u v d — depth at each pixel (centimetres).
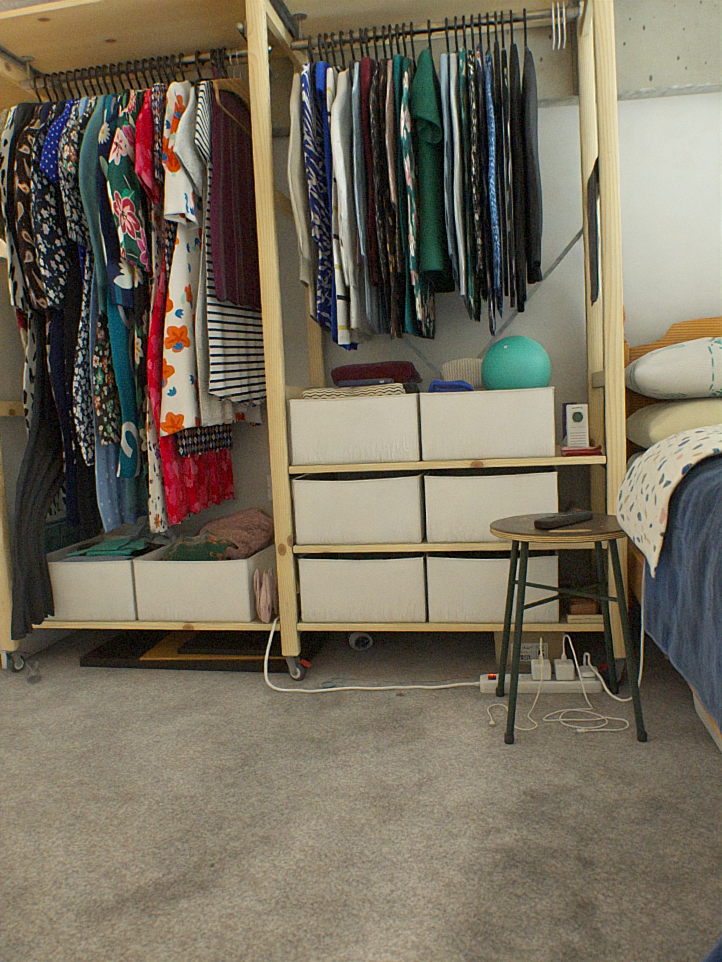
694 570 118.4
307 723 187.7
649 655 223.3
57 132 209.8
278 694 207.6
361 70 199.6
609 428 195.0
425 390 259.7
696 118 236.6
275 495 211.8
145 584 222.5
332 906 117.7
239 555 230.7
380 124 203.2
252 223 240.9
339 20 225.3
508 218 192.7
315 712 194.2
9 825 145.0
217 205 211.1
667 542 141.0
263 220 204.7
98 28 221.5
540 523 172.5
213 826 142.4
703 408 193.0
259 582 217.8
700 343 196.6
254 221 242.3
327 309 219.1
